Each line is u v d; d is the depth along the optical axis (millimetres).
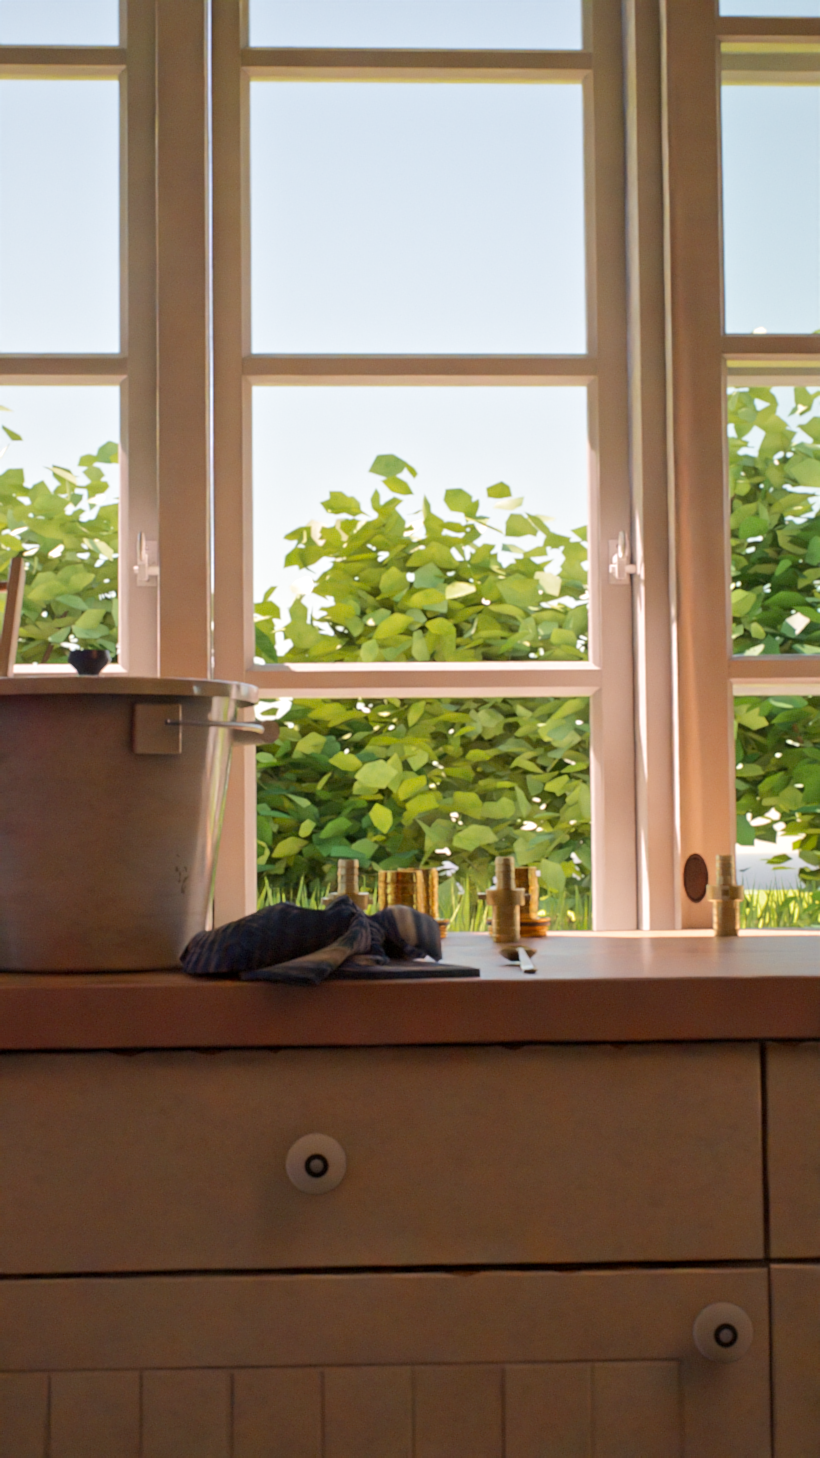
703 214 1822
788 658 1809
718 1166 1170
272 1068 1161
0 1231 1148
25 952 1240
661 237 1851
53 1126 1153
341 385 1894
